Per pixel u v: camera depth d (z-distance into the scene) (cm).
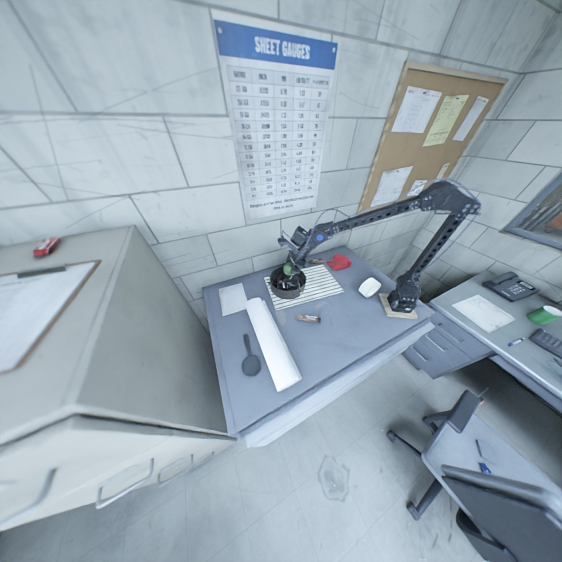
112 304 38.2
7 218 50.6
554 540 40.1
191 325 91.9
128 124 49.3
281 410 59.6
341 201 103.8
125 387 34.0
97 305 36.7
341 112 72.1
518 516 45.5
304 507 96.4
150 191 61.1
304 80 60.1
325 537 89.5
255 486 101.7
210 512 94.9
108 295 38.8
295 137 70.3
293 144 71.6
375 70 67.8
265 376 64.5
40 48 37.4
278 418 58.4
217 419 82.0
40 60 38.2
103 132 48.3
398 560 85.0
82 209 56.4
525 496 44.2
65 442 25.7
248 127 61.6
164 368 50.6
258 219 87.0
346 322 81.9
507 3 73.5
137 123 50.0
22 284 40.5
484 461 78.2
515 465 77.8
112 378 31.7
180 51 45.4
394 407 130.2
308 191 89.1
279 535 89.8
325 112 69.3
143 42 42.2
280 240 70.8
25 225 53.1
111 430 30.1
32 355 28.9
